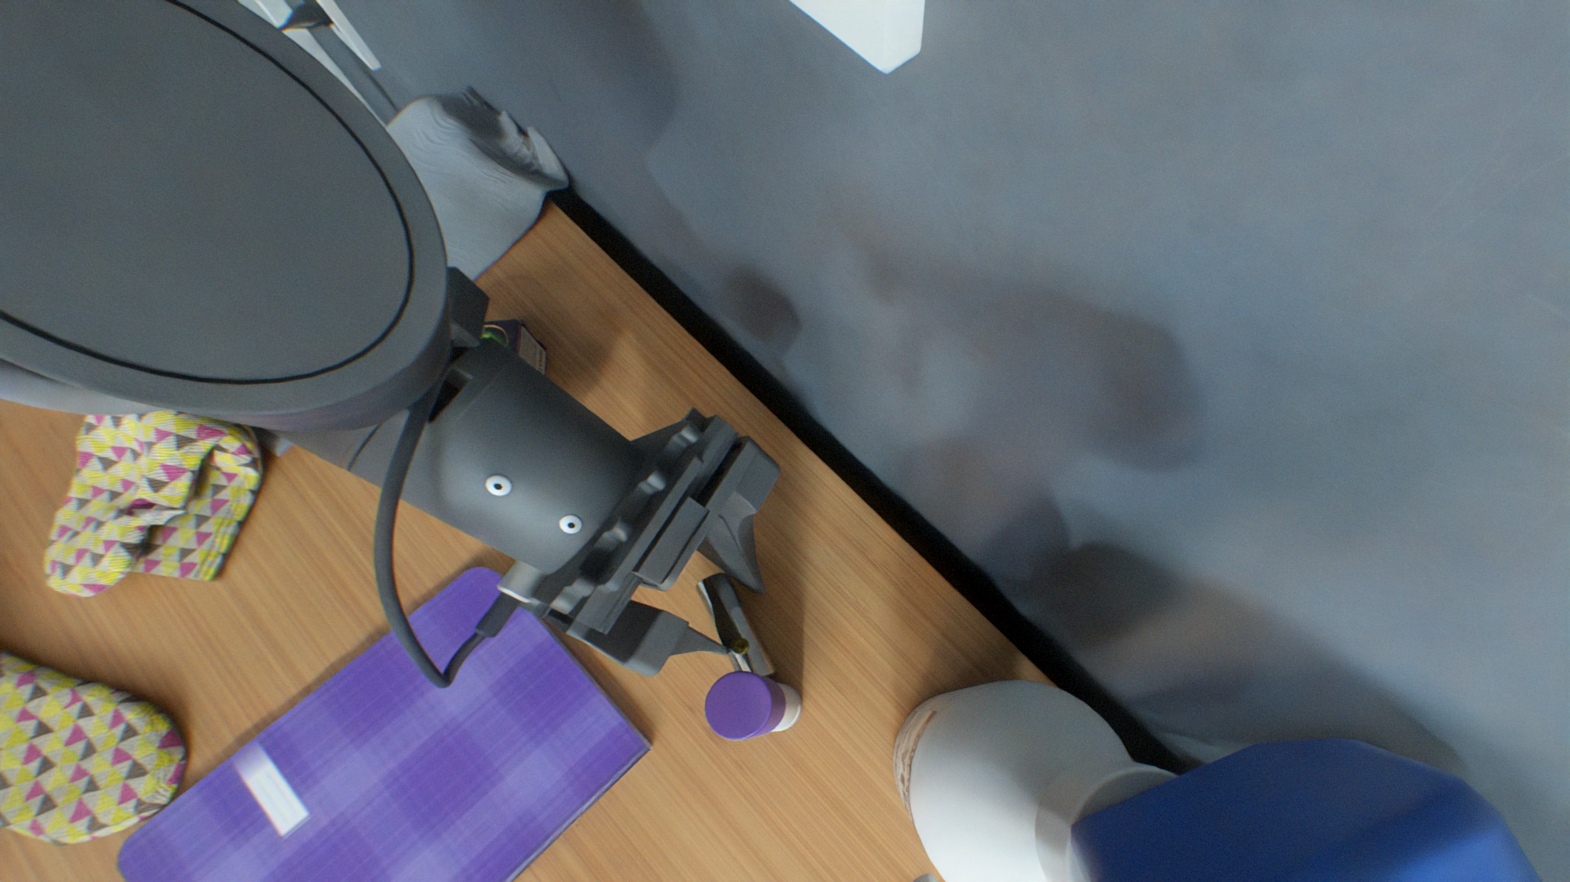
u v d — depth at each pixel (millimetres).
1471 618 113
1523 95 63
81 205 64
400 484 124
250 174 72
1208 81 83
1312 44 73
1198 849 63
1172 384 127
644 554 158
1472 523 100
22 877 245
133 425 269
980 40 104
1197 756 270
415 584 289
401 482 124
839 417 309
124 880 246
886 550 305
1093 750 123
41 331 64
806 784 270
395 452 123
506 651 275
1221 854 60
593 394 324
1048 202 118
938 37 110
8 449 300
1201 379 120
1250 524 139
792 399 350
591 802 258
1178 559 171
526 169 365
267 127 72
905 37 110
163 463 267
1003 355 165
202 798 251
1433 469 98
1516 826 145
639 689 279
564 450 156
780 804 267
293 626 280
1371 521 114
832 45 131
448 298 93
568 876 254
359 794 254
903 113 129
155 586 283
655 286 403
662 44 182
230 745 263
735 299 299
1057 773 116
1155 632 214
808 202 184
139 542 269
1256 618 163
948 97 118
